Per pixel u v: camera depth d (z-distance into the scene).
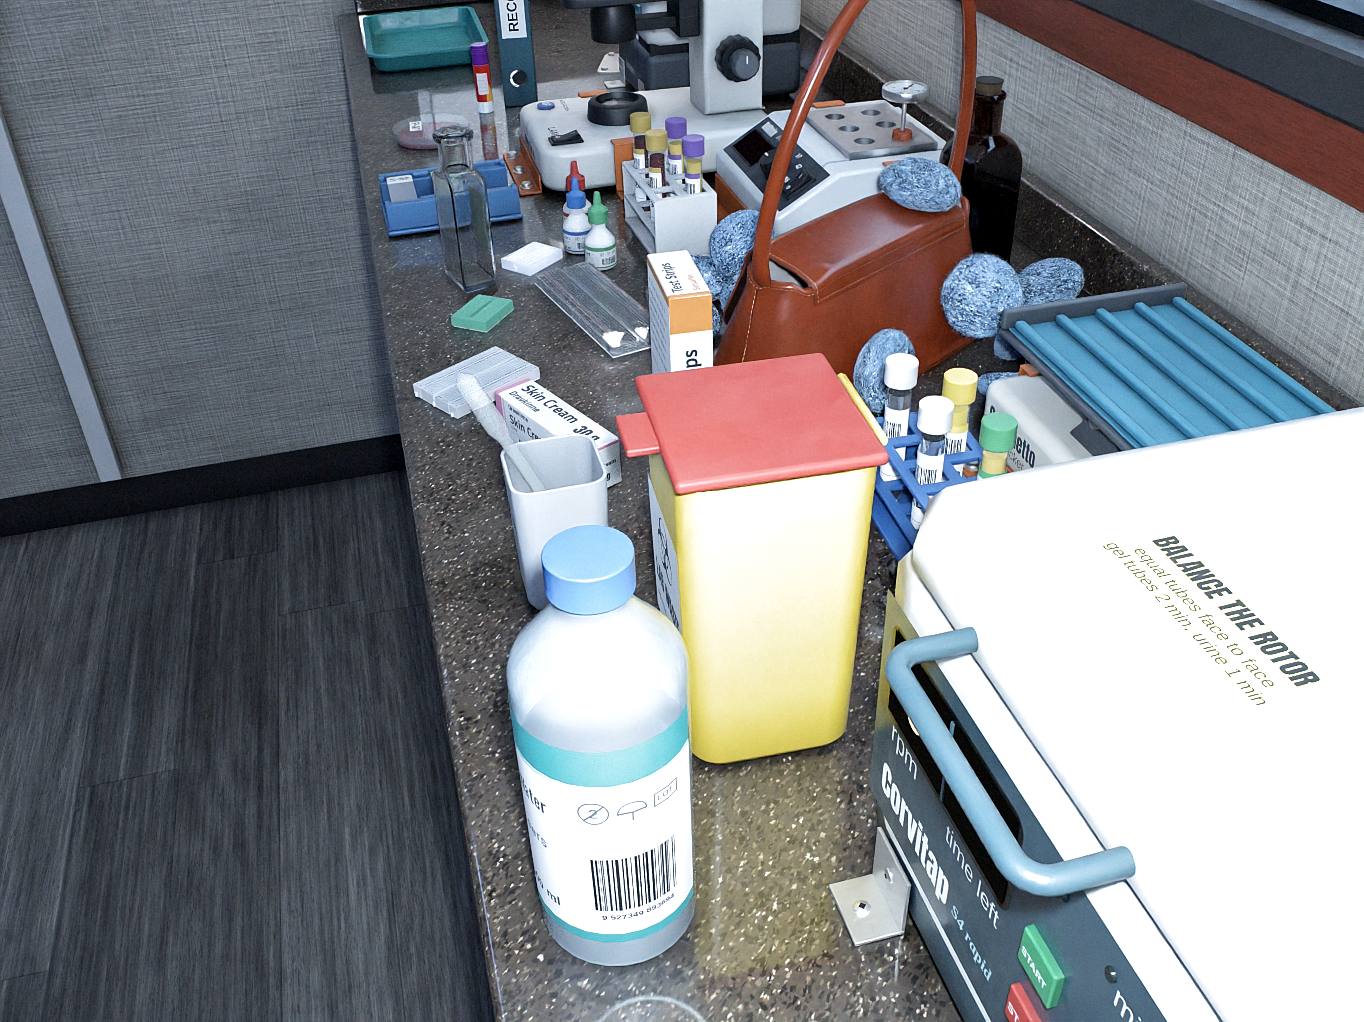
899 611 0.484
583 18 1.908
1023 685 0.397
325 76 2.044
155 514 2.402
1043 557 0.439
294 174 2.121
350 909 1.634
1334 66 0.757
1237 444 0.496
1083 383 0.738
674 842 0.505
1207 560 0.435
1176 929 0.326
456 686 0.687
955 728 0.448
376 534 2.328
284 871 1.687
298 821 1.760
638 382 0.588
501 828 0.604
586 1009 0.521
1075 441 0.769
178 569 2.255
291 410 2.371
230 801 1.794
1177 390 0.739
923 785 0.491
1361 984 0.296
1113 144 1.021
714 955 0.542
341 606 2.156
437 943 1.587
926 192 0.931
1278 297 0.860
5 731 1.921
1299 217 0.825
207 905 1.643
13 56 1.898
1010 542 0.447
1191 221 0.939
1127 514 0.459
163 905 1.644
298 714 1.939
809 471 0.526
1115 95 1.005
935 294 0.956
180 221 2.113
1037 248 1.135
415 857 1.703
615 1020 0.517
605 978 0.534
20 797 1.807
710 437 0.545
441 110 1.544
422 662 2.031
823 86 1.581
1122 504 0.464
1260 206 0.861
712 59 1.296
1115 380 0.751
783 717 0.617
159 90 1.986
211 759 1.863
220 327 2.240
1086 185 1.072
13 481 2.298
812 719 0.623
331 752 1.870
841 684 0.614
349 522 2.362
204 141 2.050
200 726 1.922
